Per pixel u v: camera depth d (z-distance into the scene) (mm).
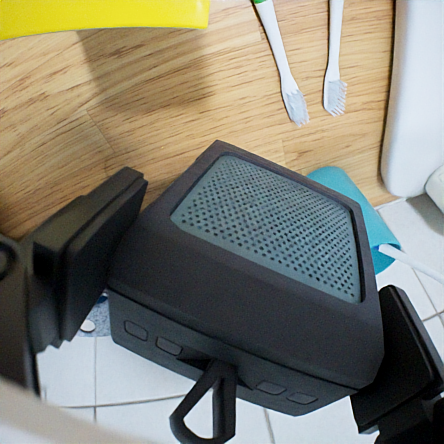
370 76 184
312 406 76
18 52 122
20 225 229
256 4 130
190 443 53
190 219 83
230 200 94
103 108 168
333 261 87
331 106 196
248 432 219
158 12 58
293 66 171
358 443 187
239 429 223
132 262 66
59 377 297
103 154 196
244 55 160
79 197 62
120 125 181
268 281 71
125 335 81
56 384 292
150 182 227
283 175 123
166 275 66
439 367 52
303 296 71
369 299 76
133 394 267
